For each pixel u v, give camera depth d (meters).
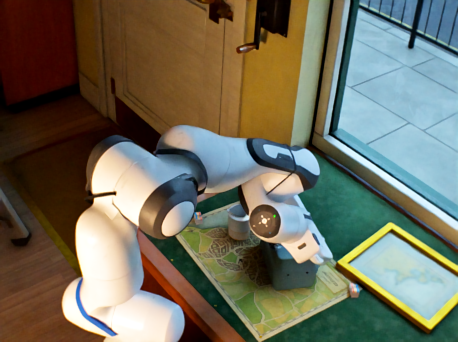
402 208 2.037
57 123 3.376
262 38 2.085
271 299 1.640
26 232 2.543
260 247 1.790
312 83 2.064
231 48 2.260
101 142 1.018
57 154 3.135
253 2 2.053
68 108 3.508
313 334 1.548
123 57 3.041
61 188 2.915
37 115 3.434
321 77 2.080
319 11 1.893
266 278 1.702
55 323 2.265
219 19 2.256
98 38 3.145
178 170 0.988
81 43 3.397
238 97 2.302
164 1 2.526
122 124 3.319
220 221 1.885
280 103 2.132
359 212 1.951
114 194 0.963
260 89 2.197
